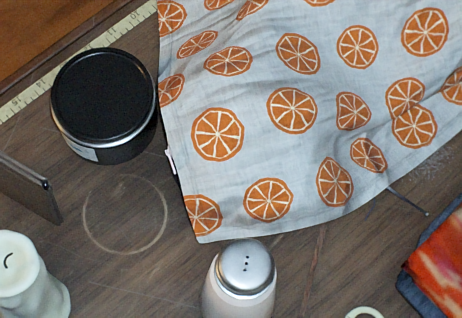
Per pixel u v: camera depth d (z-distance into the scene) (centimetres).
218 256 61.2
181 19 78.9
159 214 73.1
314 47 71.5
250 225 68.3
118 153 72.3
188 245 72.2
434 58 71.9
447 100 76.4
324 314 70.1
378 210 73.3
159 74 73.5
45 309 66.4
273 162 66.2
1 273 60.3
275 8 71.6
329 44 72.1
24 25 166.7
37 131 75.8
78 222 72.8
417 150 75.2
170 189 73.9
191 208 67.9
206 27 76.2
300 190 67.3
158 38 79.1
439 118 76.2
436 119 76.2
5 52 164.6
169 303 70.4
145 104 70.9
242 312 63.1
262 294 61.2
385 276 71.3
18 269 60.2
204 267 71.5
